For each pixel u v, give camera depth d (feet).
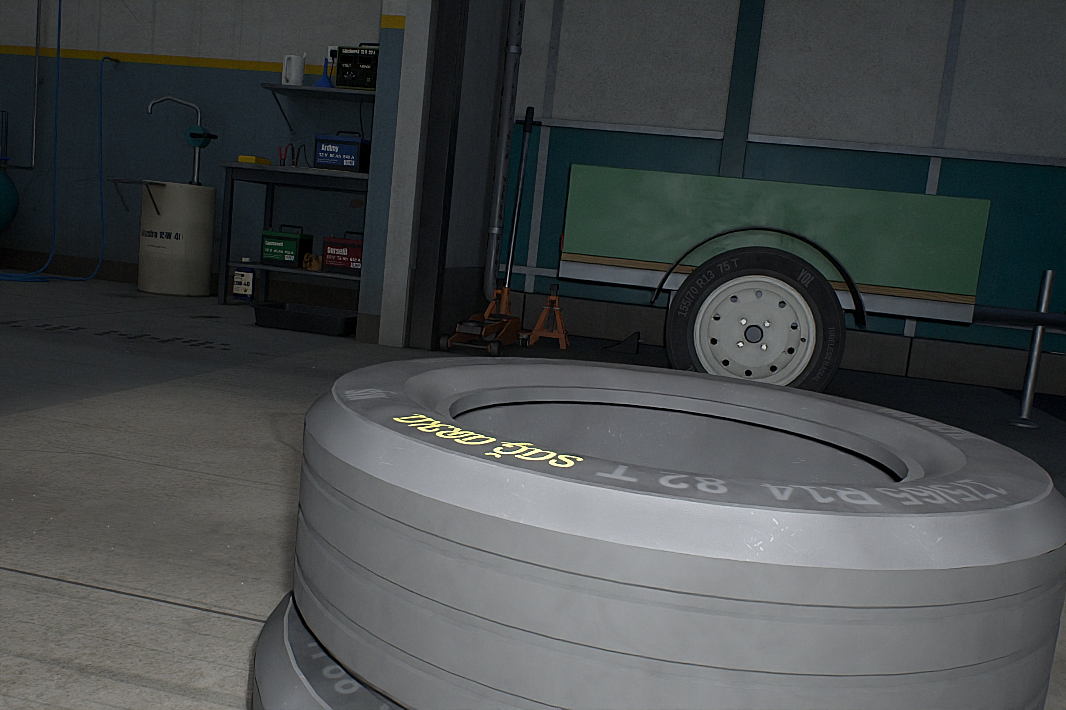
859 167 15.191
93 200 17.386
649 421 3.317
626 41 15.787
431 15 11.692
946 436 2.401
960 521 1.627
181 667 3.145
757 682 1.519
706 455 3.285
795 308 9.150
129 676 3.049
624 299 16.246
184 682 3.048
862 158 15.167
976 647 1.618
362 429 1.894
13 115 17.572
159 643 3.300
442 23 11.775
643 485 1.583
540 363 3.020
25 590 3.618
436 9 11.844
